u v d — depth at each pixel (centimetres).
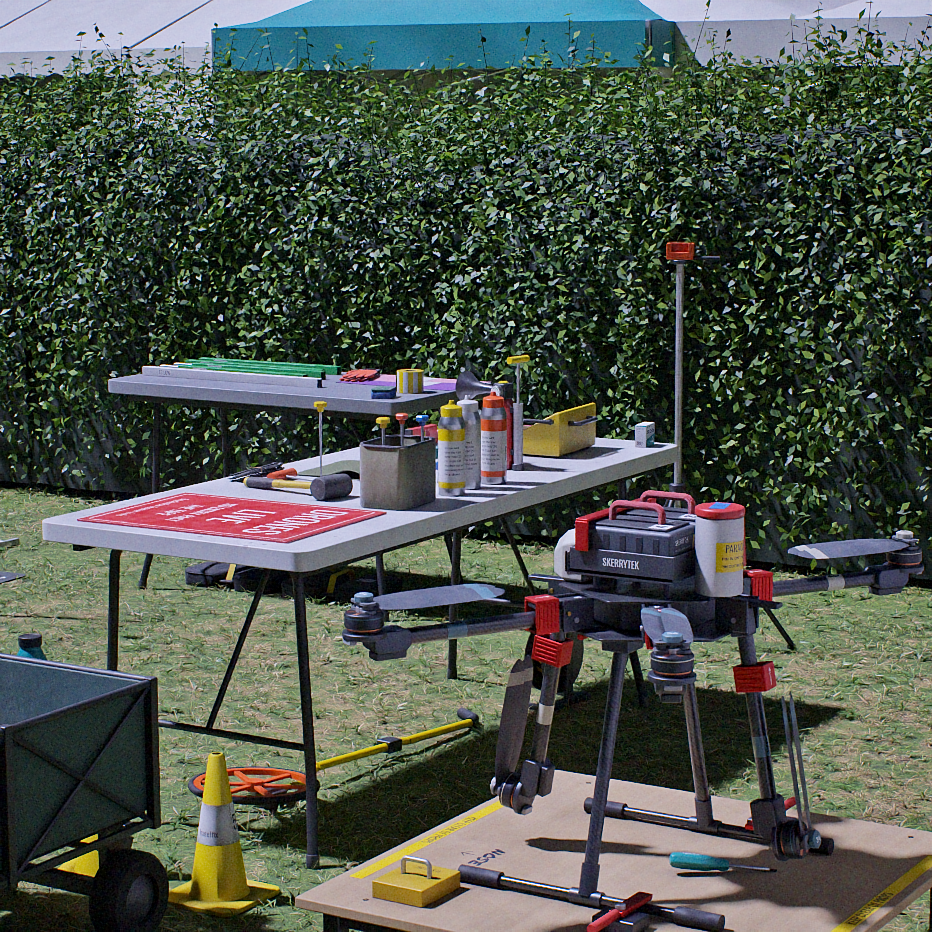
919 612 773.3
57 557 876.9
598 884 360.0
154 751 474.3
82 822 459.7
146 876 476.0
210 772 496.6
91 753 460.4
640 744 620.7
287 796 549.6
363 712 654.0
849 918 344.7
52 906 497.4
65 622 767.8
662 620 324.3
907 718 645.9
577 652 665.7
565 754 611.5
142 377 815.2
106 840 464.2
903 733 630.7
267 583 809.2
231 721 644.9
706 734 630.3
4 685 494.5
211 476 827.9
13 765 438.1
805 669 700.5
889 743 621.0
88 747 459.5
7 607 790.8
